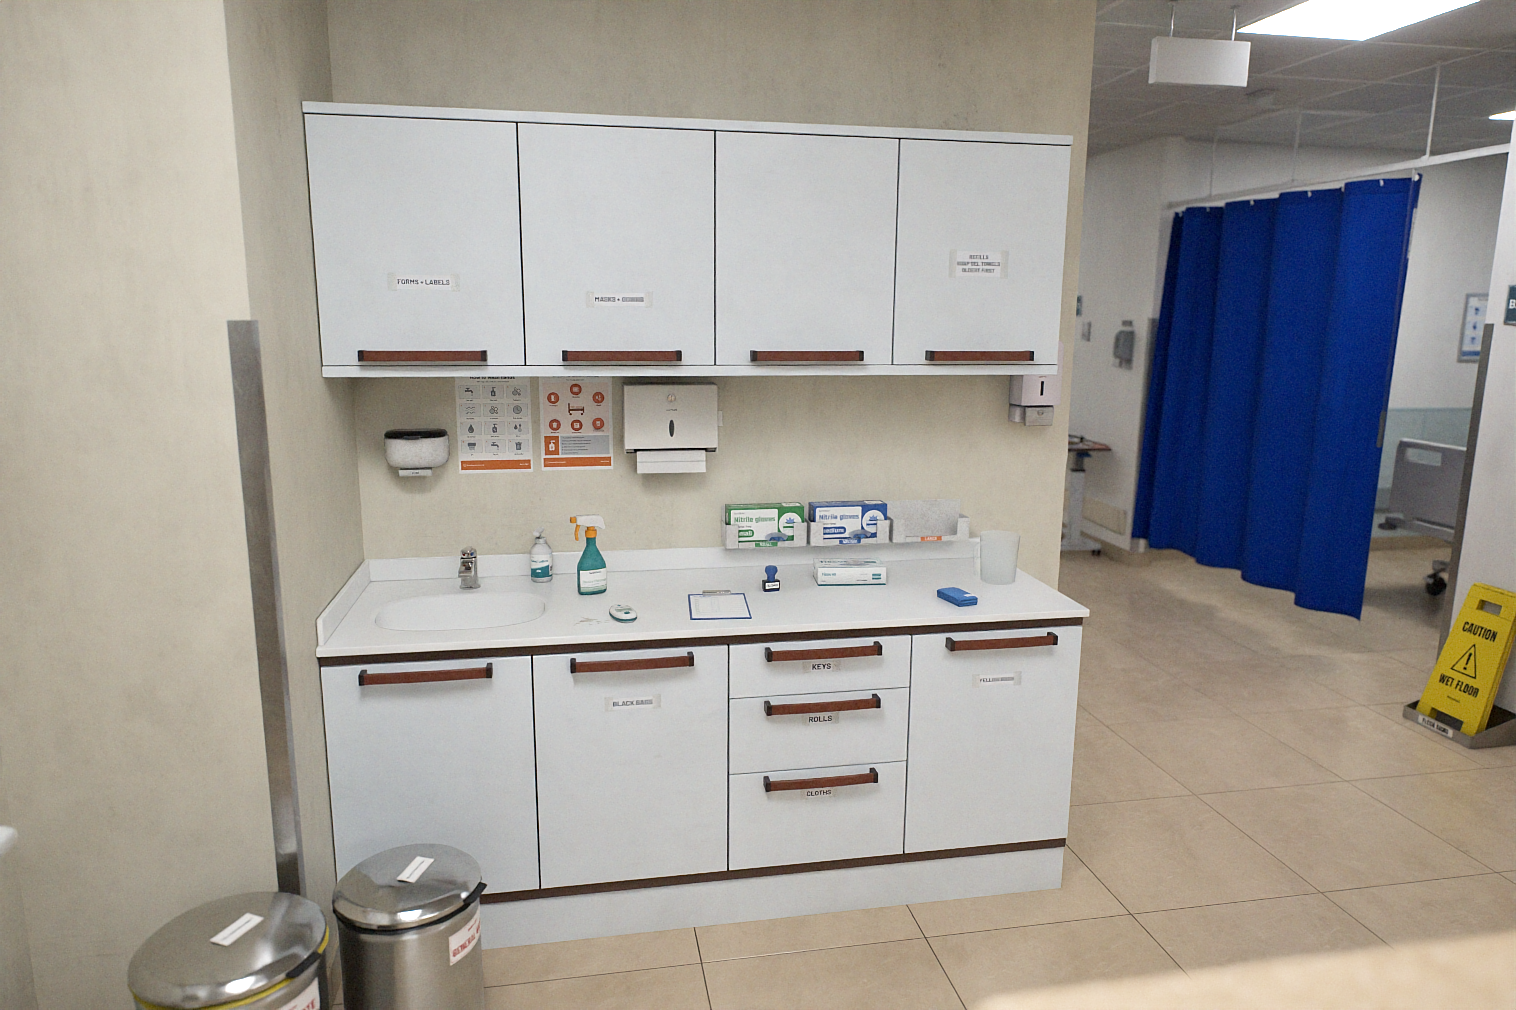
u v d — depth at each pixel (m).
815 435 3.088
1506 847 3.130
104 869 2.065
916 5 2.903
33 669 1.967
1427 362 6.858
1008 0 2.950
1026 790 2.782
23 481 1.901
